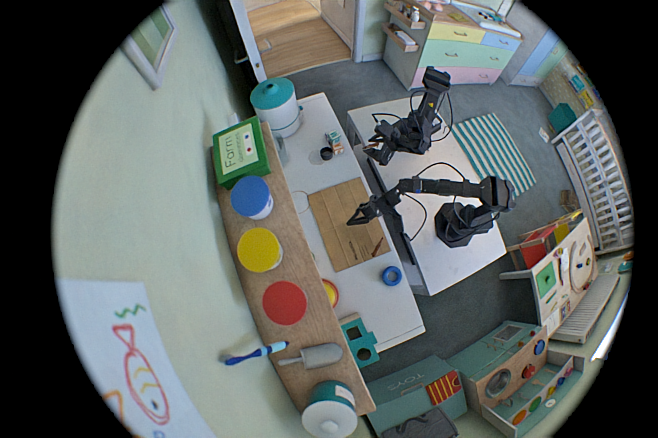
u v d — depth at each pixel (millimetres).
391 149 808
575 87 1326
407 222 1068
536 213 1727
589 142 1247
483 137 1834
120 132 160
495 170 1778
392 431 1001
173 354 173
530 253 1390
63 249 69
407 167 1113
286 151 910
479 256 1044
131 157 187
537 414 600
